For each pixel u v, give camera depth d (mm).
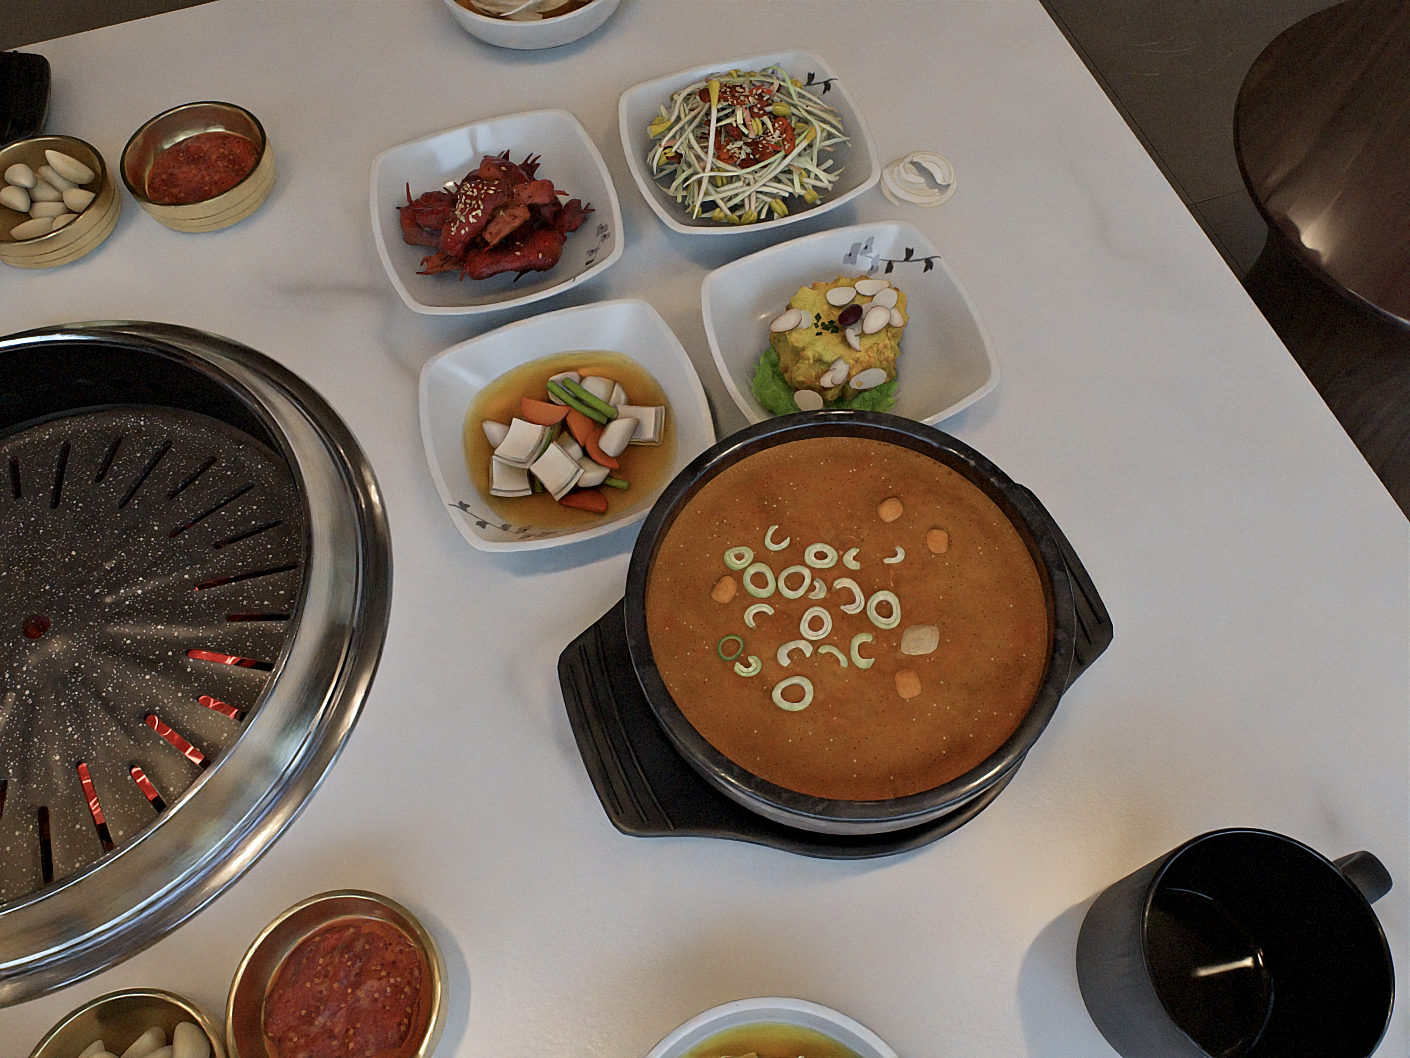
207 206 650
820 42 747
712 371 625
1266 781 513
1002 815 508
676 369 590
